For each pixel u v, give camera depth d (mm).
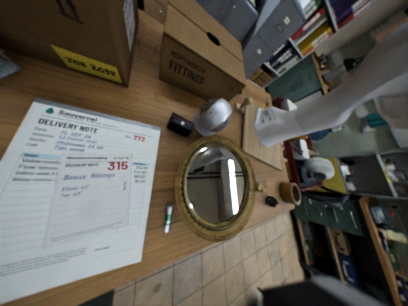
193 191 232
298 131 360
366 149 1580
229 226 246
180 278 887
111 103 223
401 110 224
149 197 215
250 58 1487
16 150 148
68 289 148
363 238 1549
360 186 1588
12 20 136
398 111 228
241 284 1158
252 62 1542
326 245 1859
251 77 2088
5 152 143
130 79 254
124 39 194
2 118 152
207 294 965
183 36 217
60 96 187
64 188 161
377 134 1511
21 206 140
